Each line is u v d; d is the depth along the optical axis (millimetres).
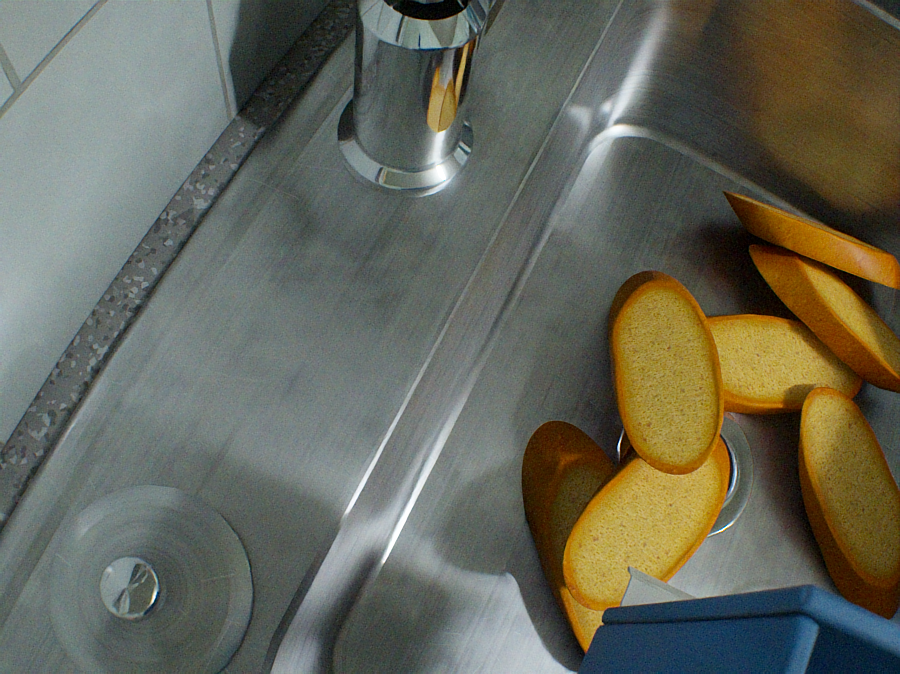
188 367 253
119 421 243
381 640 390
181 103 247
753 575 429
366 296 271
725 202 521
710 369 416
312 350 261
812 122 462
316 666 333
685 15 439
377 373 262
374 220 282
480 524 419
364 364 262
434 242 282
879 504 429
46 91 177
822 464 431
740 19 426
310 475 246
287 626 231
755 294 497
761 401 447
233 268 268
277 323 263
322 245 276
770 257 480
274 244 273
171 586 220
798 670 119
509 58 319
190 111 256
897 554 421
